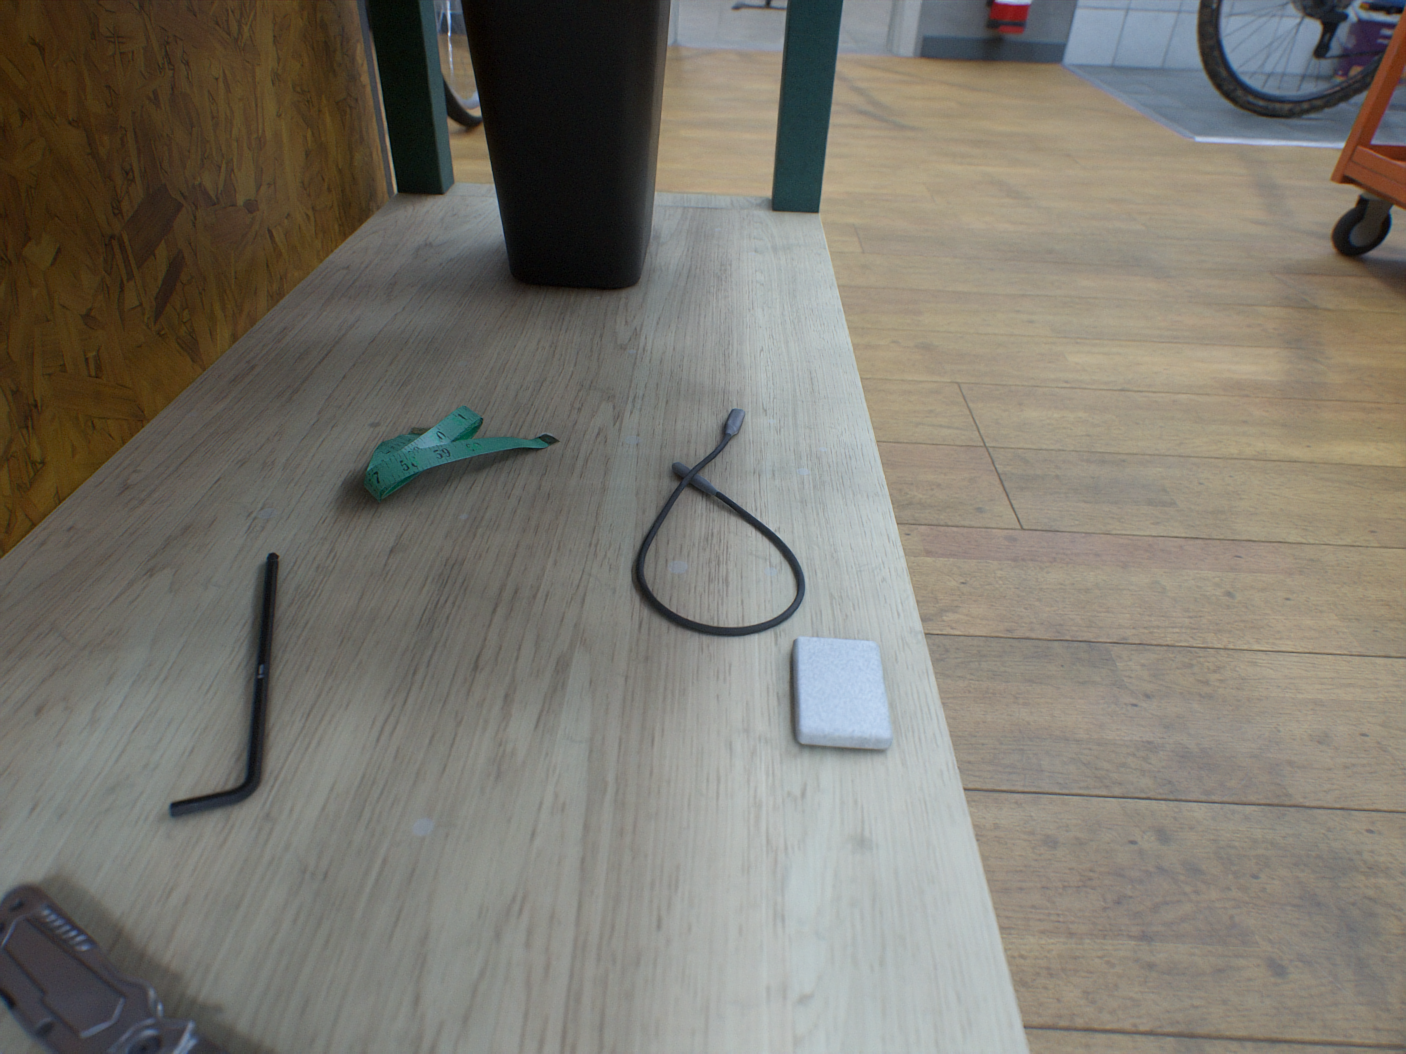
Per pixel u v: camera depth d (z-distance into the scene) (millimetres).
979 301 1527
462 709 453
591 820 403
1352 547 982
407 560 548
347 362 760
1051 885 633
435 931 358
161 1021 314
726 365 784
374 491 582
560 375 756
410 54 1064
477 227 1057
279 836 390
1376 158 1650
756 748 440
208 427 665
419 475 624
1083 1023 557
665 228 1082
